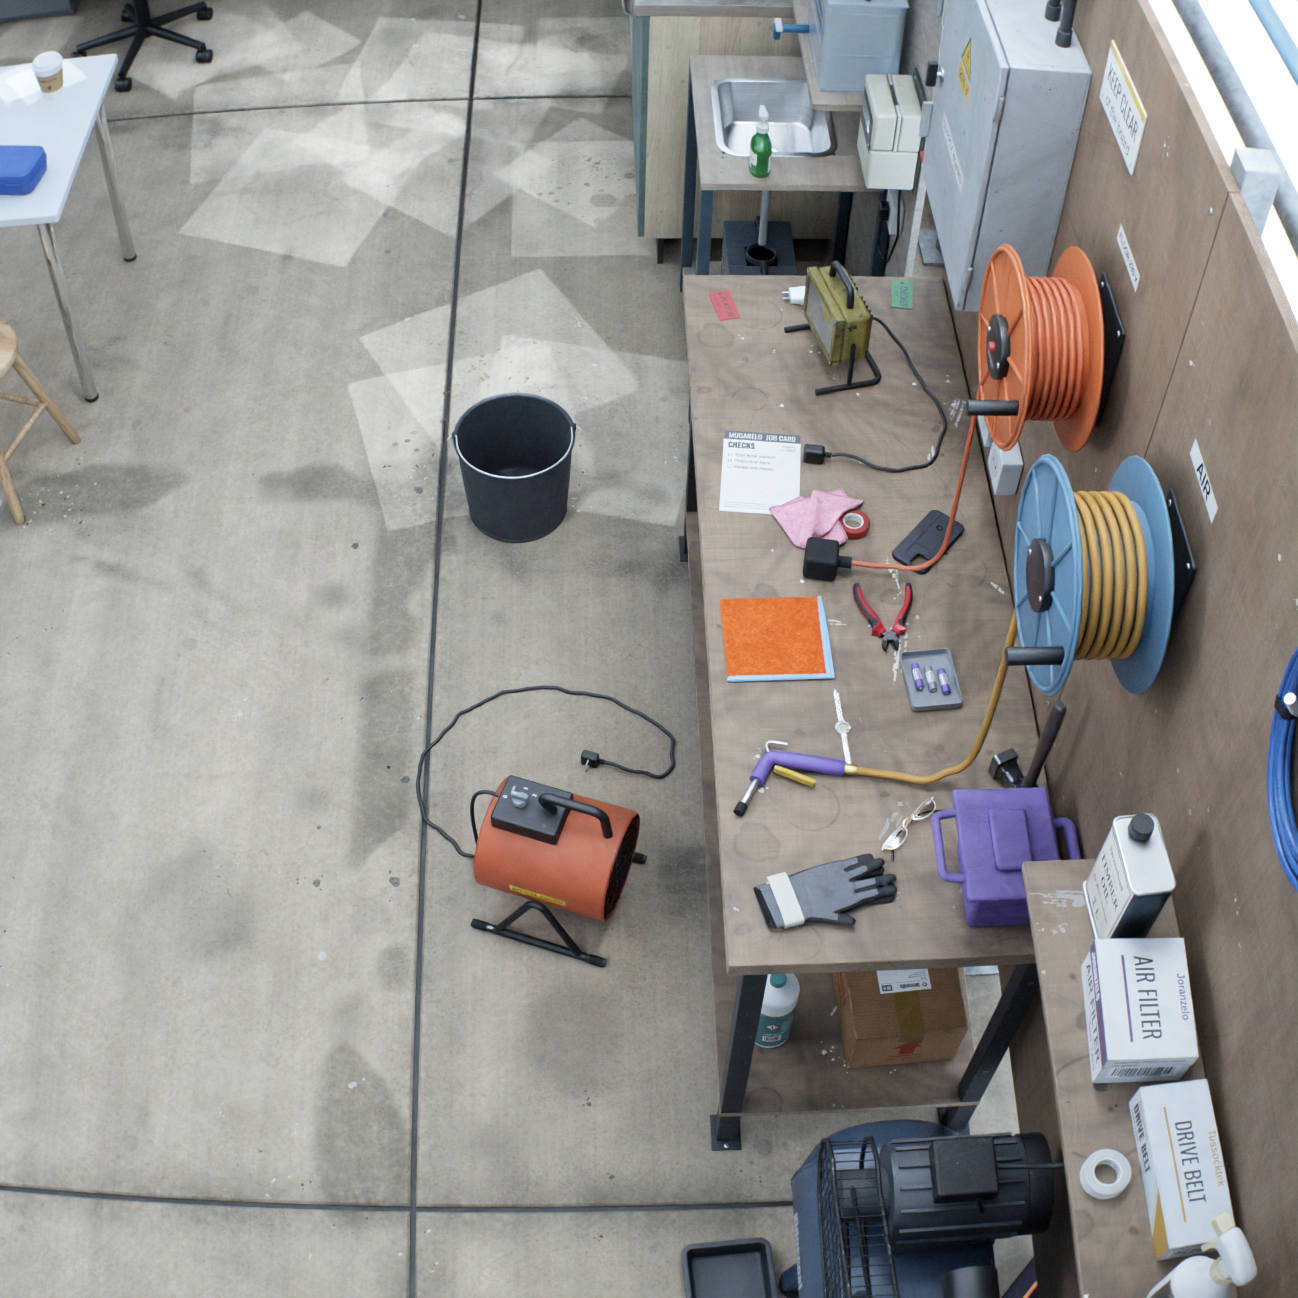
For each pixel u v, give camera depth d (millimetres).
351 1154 3347
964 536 3201
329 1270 3193
